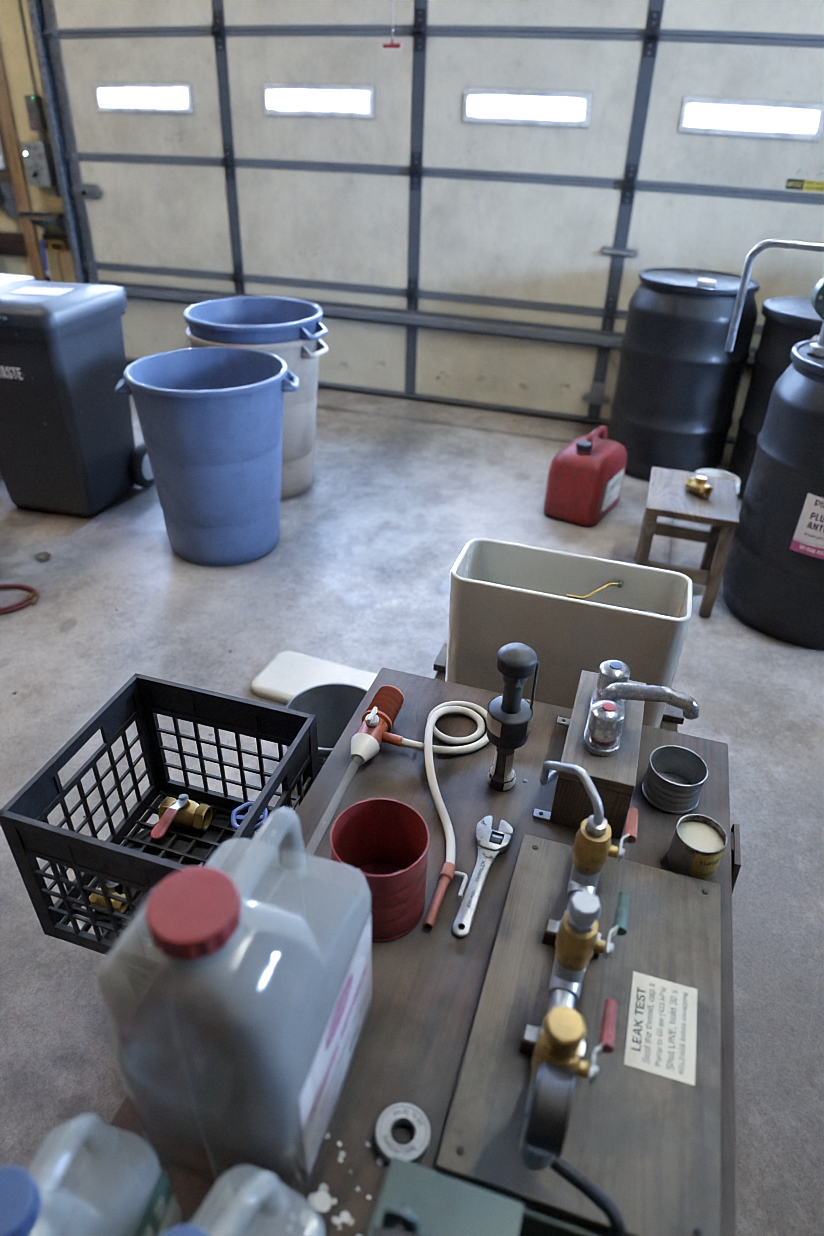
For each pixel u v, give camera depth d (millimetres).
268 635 2523
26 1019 1436
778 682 2396
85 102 4274
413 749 1251
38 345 2723
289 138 4051
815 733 2199
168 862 973
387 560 2965
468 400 4505
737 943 1623
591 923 786
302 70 3861
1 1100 1313
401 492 3494
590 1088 799
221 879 583
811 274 3646
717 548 2558
